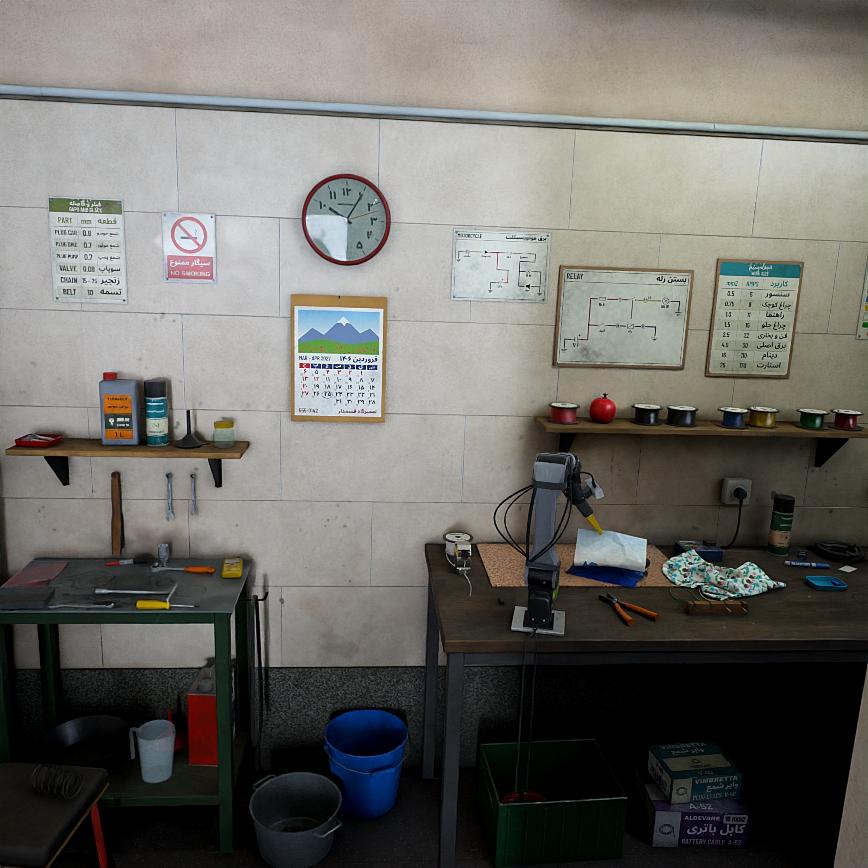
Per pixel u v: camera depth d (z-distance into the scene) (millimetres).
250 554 2554
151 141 2263
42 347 2362
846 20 2355
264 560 2563
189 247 2331
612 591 2238
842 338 2556
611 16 2300
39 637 2488
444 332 2449
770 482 2645
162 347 2390
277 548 2557
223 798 2297
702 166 2403
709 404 2569
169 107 2249
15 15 2177
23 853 1787
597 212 2407
